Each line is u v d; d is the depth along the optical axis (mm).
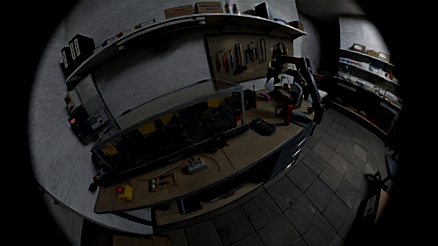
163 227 719
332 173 759
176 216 750
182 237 668
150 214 820
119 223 391
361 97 968
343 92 1475
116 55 488
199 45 726
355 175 525
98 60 367
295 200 751
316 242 296
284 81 1285
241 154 485
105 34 341
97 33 291
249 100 810
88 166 394
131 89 684
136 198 349
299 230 485
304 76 496
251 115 745
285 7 655
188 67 795
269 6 510
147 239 422
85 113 375
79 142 369
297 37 881
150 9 402
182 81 837
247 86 1105
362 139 776
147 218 732
